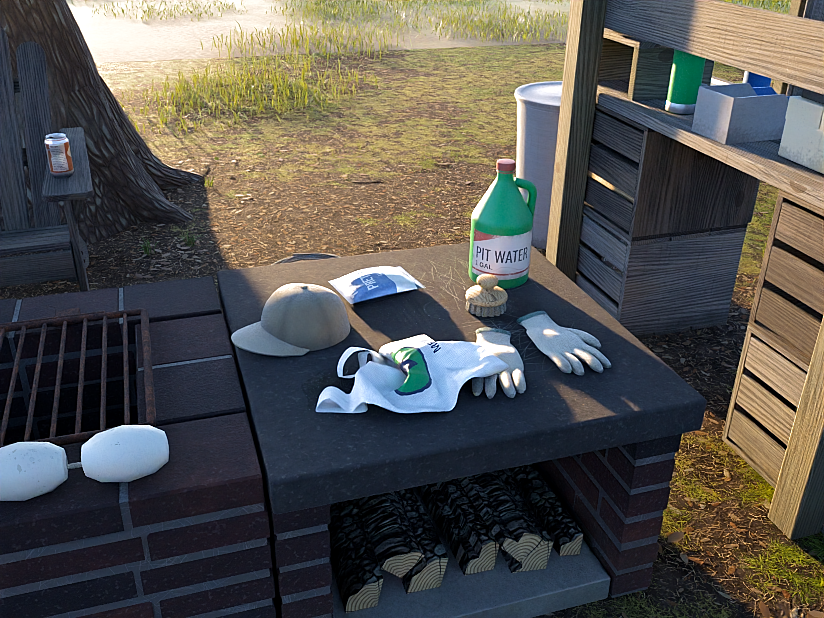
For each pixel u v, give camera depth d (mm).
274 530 1375
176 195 3931
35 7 3270
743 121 2109
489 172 4313
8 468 1209
